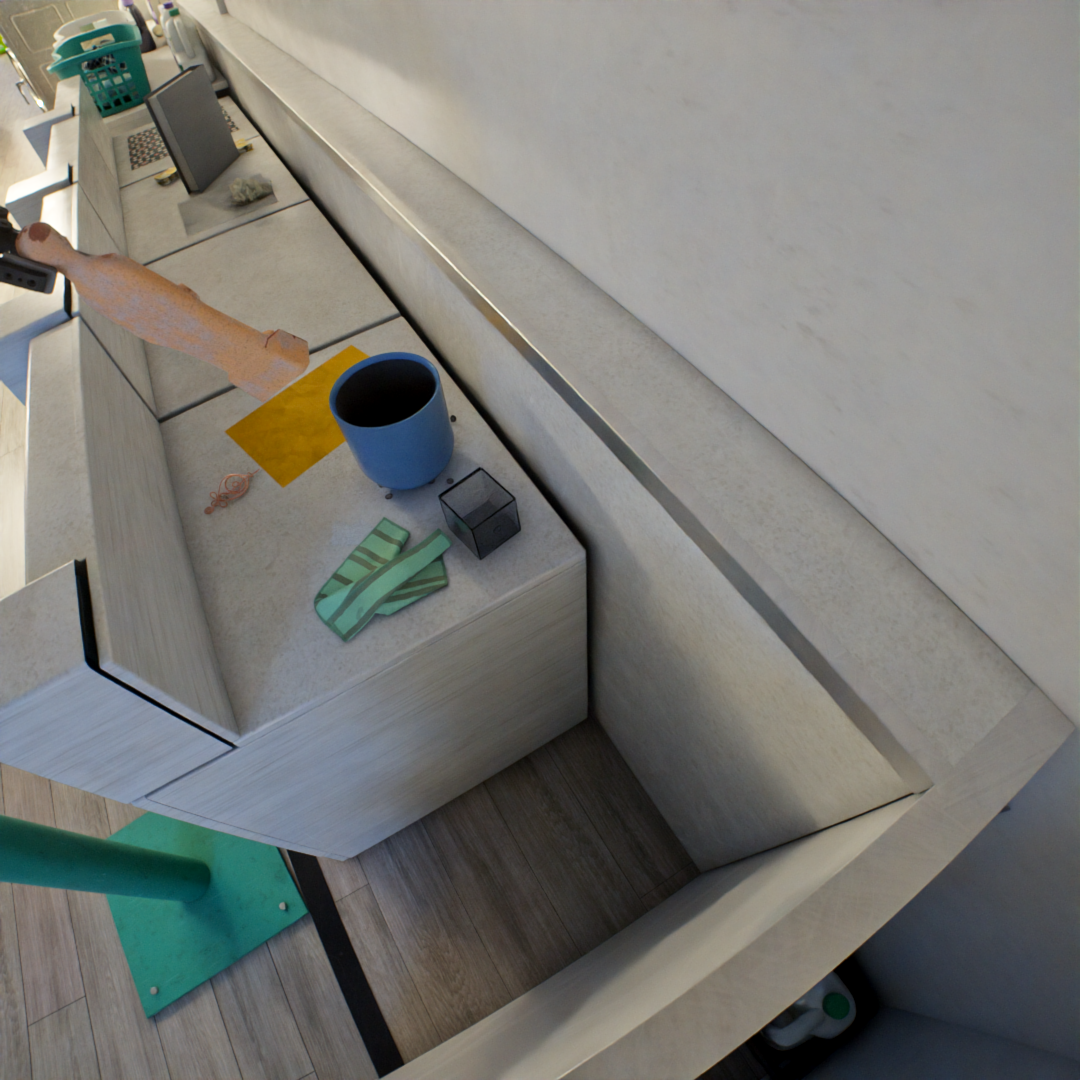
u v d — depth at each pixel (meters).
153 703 0.598
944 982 0.759
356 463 0.955
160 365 1.152
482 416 1.079
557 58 0.587
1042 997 0.566
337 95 1.306
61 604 0.523
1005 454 0.376
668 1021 0.329
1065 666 0.398
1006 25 0.251
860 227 0.394
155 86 2.334
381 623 0.789
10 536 2.186
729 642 0.614
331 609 0.792
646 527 0.666
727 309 0.565
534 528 0.861
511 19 0.616
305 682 0.746
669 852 1.322
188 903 1.409
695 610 0.654
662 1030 0.326
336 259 1.328
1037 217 0.287
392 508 0.898
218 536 0.889
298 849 1.108
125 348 1.036
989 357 0.355
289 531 0.885
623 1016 0.391
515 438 0.959
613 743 1.472
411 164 1.019
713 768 0.857
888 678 0.444
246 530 0.892
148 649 0.583
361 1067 1.203
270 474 0.954
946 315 0.369
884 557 0.506
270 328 1.190
